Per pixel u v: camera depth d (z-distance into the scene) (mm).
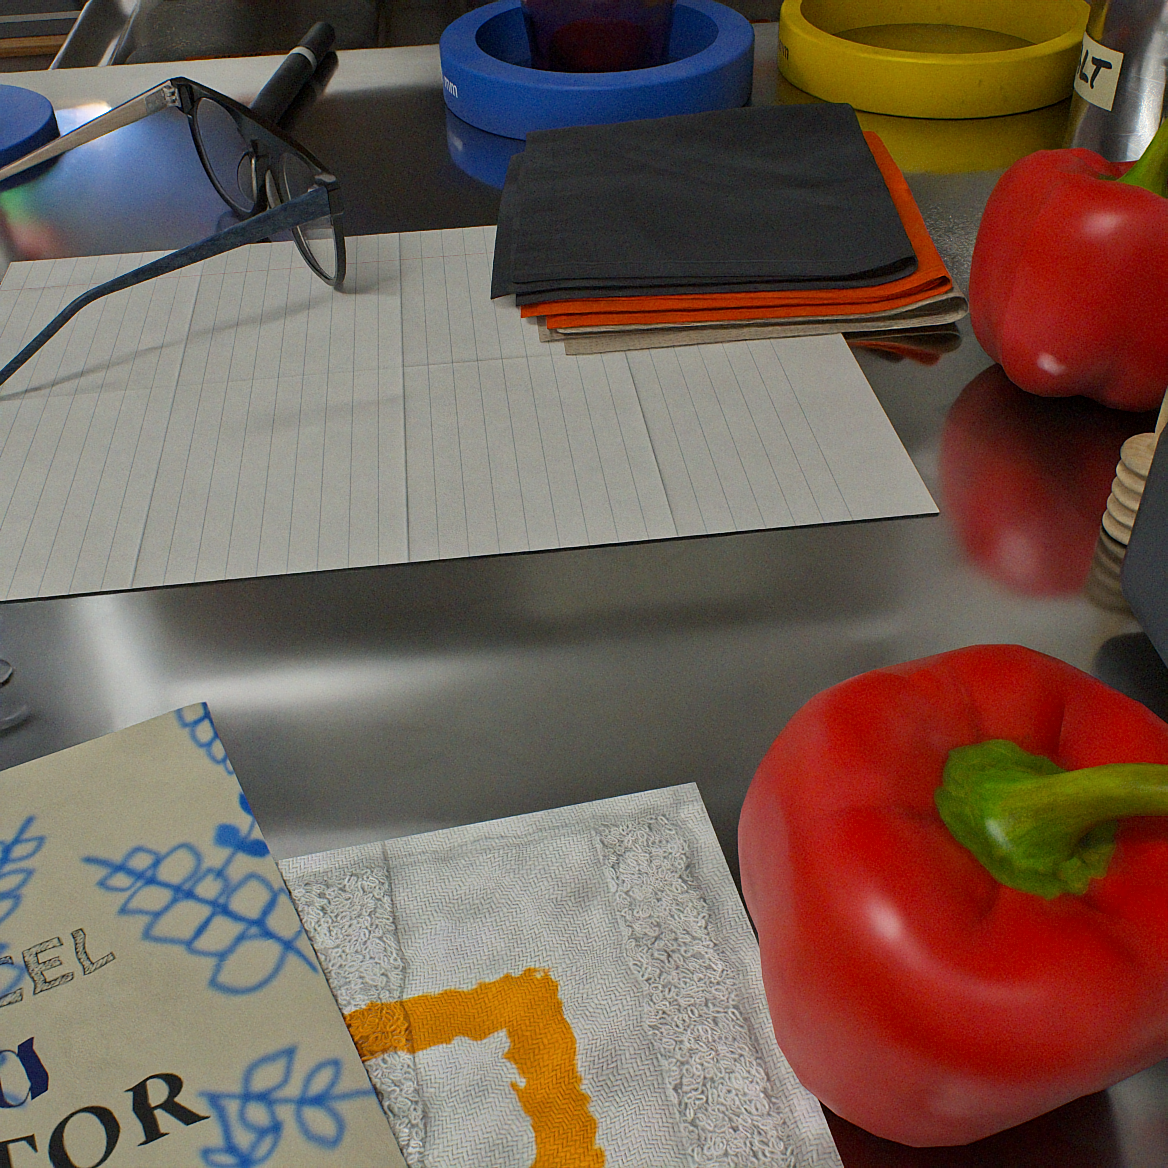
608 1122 234
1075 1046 186
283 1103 237
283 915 268
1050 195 378
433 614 348
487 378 438
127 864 281
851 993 194
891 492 383
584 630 341
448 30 640
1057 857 206
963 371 435
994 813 210
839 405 419
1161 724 226
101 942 265
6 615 352
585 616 346
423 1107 237
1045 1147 233
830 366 438
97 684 331
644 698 322
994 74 592
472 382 436
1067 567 356
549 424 415
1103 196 367
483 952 262
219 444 412
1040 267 379
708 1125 233
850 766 208
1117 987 187
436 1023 250
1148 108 516
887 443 402
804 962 202
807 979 202
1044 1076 188
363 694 325
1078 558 358
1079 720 225
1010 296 391
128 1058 245
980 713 221
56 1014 252
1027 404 418
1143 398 395
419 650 337
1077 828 203
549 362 445
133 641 343
